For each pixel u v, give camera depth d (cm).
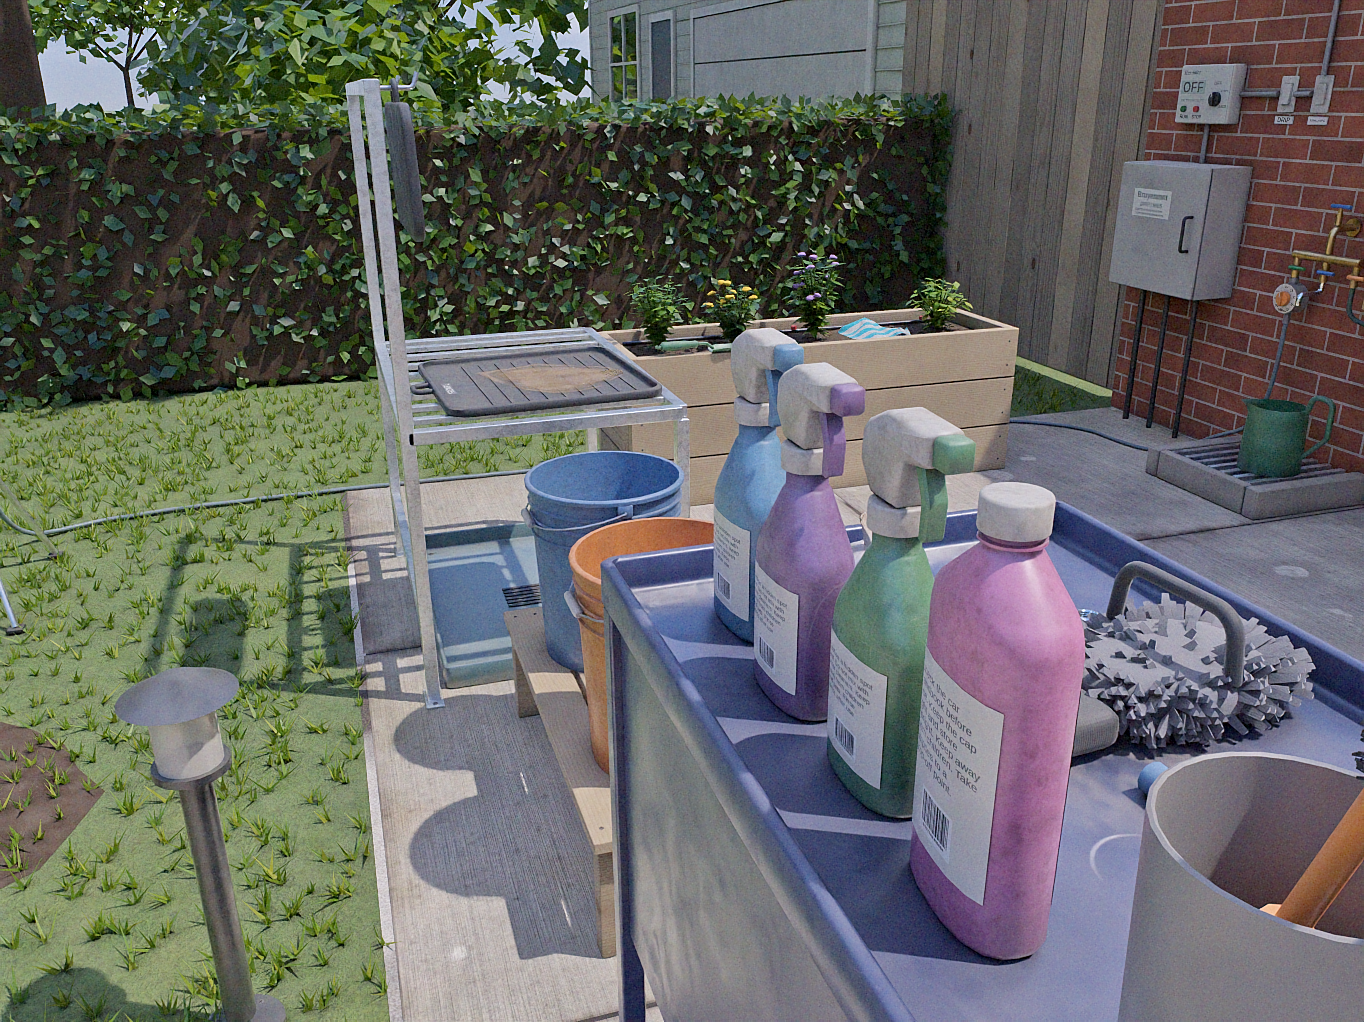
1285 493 349.9
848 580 68.4
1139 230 421.5
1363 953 34.5
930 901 60.1
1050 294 521.1
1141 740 76.0
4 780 224.4
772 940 67.9
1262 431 356.5
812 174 570.3
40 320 480.9
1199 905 37.5
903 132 577.0
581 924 183.8
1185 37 412.6
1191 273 398.8
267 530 349.5
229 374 518.2
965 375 382.4
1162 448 388.5
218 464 414.0
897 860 64.5
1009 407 392.4
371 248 300.8
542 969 174.4
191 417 473.4
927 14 593.6
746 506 85.9
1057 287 515.6
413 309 526.0
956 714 54.9
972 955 57.4
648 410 242.7
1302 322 377.9
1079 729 71.7
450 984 171.7
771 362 80.8
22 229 473.0
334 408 482.8
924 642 63.8
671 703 79.8
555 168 530.7
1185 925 38.3
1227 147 399.8
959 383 382.8
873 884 62.6
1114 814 68.3
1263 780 44.5
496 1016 165.7
